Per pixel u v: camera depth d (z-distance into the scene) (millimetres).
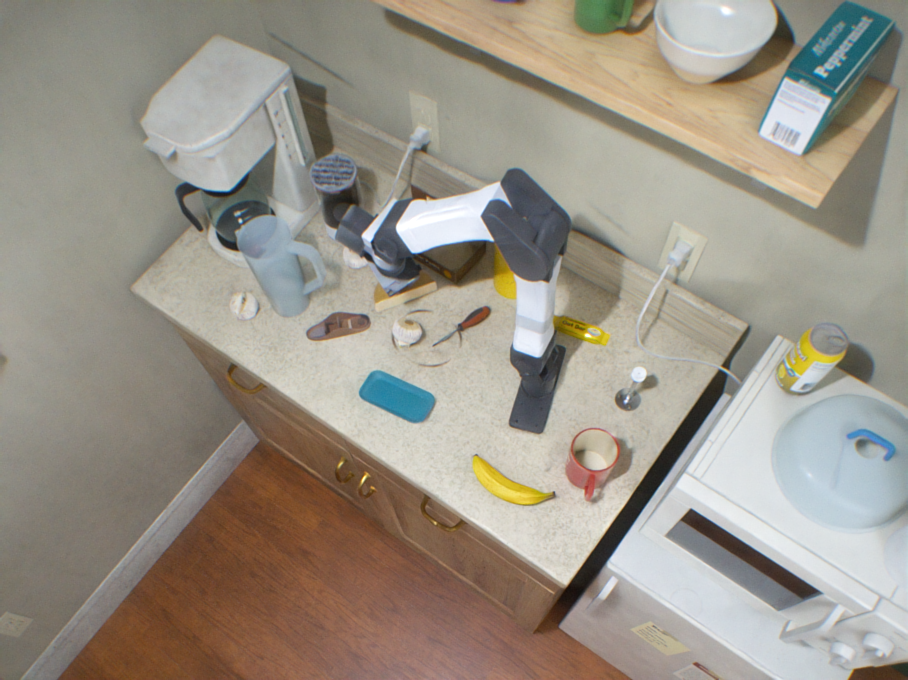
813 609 992
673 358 1229
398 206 970
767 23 688
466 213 859
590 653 1972
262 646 2048
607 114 990
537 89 1031
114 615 2110
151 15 1112
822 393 978
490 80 1074
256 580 2110
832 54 635
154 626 2090
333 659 2021
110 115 1162
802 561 910
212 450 2081
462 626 2022
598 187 1123
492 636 2007
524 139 1137
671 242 1116
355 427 1238
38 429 1454
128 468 1792
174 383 1746
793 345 1005
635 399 1211
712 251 1082
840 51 636
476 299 1301
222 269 1368
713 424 1135
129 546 2008
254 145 1129
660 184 1037
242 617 2078
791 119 669
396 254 990
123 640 2084
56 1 980
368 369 1272
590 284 1294
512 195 846
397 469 1210
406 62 1154
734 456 959
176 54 1194
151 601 2115
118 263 1371
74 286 1315
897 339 989
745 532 936
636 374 1119
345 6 1130
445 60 1096
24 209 1136
